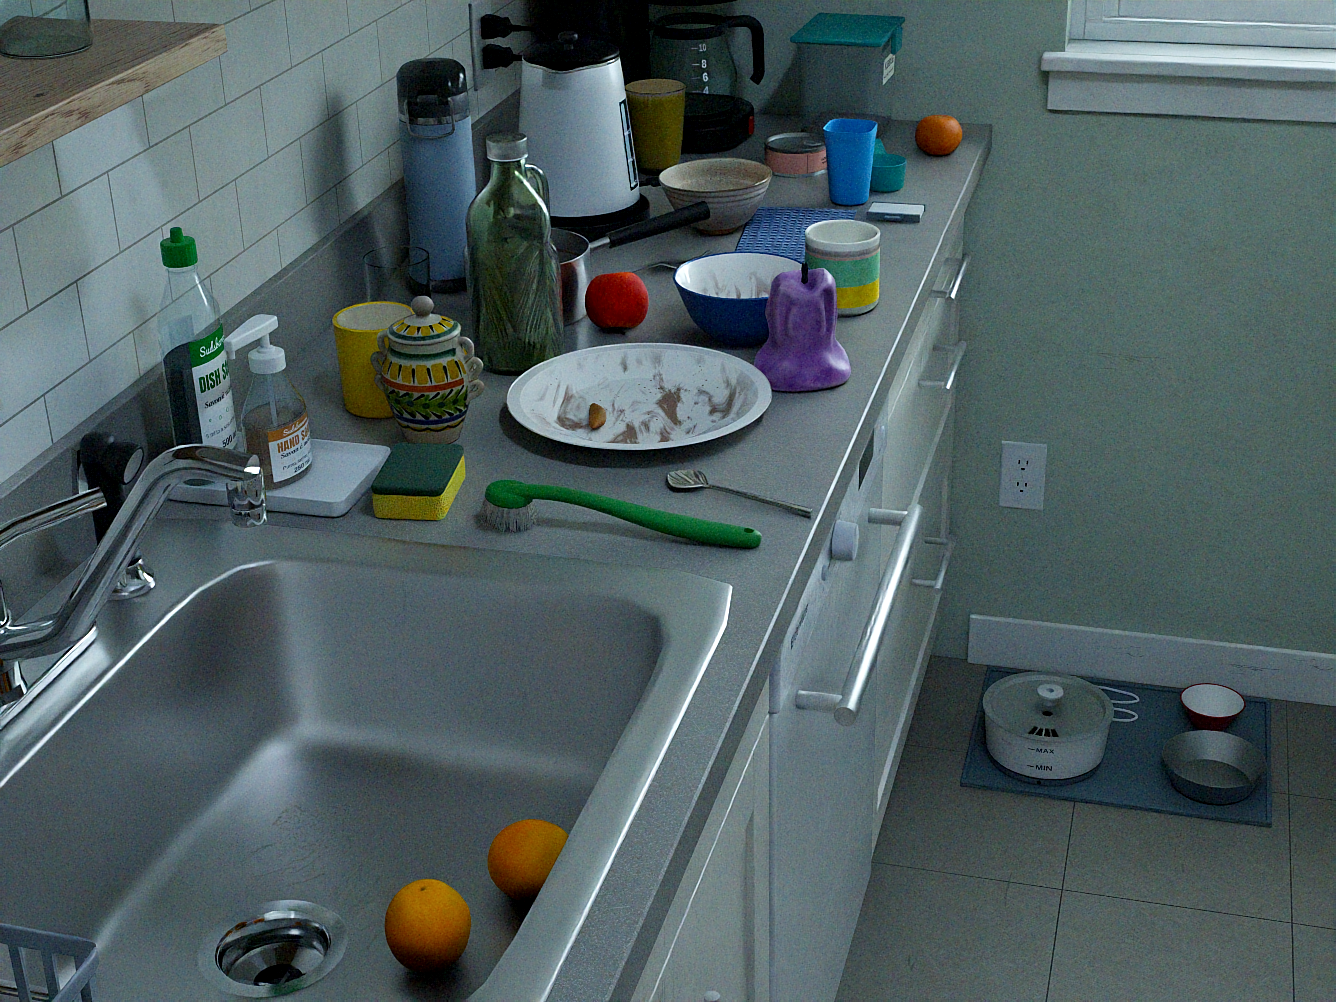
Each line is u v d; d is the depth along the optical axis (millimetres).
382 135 2251
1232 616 3043
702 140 2670
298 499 1702
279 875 1547
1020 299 2905
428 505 1687
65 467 1640
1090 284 2866
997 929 2585
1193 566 3023
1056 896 2644
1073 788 2864
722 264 2104
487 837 1583
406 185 2166
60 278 1633
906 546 2099
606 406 1898
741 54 2852
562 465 1791
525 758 1650
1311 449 2888
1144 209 2795
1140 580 3058
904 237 2347
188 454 1274
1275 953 2528
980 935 2575
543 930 1186
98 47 1416
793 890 1934
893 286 2195
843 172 2434
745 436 1839
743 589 1571
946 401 2943
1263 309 2813
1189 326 2854
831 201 2481
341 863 1559
